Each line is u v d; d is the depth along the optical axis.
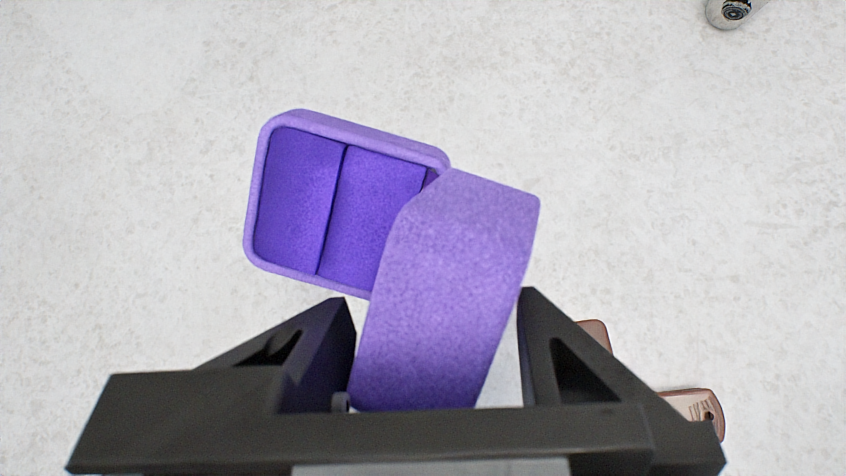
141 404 0.086
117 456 0.080
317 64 0.422
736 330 0.348
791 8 0.405
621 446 0.073
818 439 0.328
